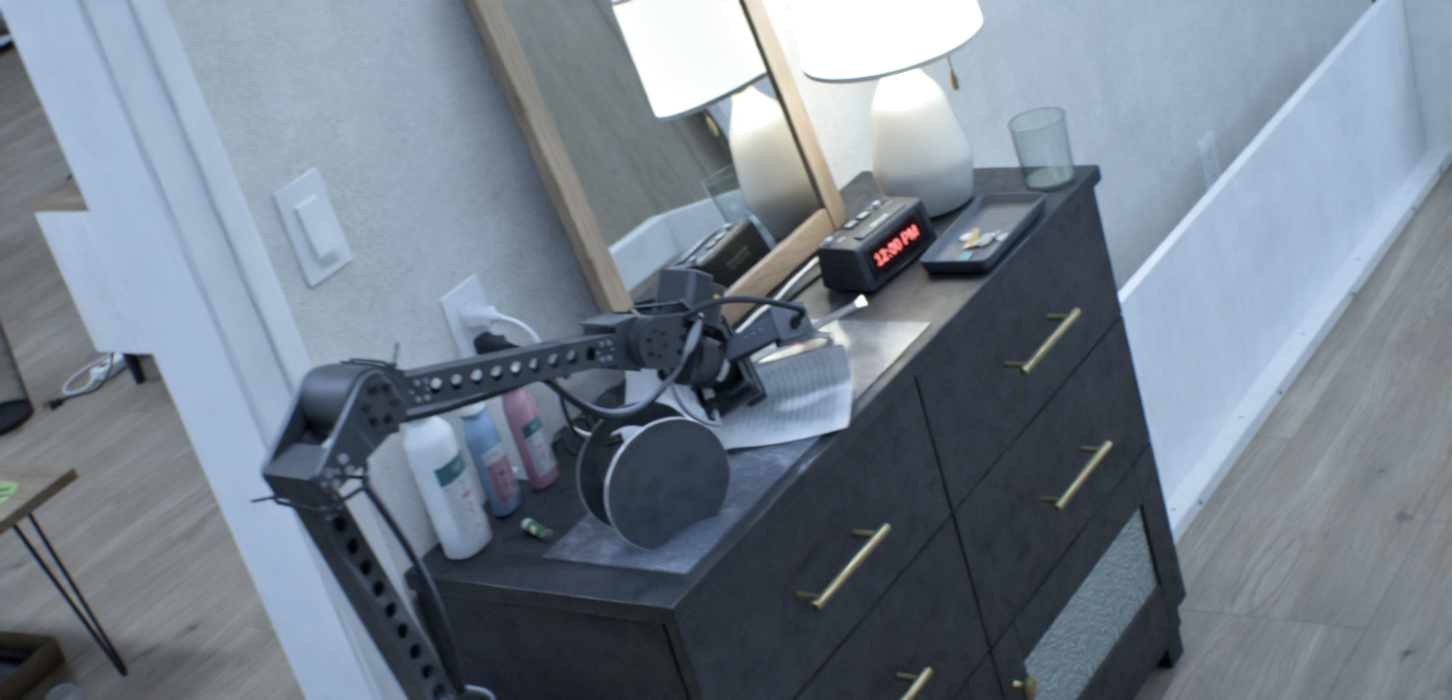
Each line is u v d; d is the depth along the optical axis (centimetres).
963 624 269.1
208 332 223.7
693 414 233.7
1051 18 365.8
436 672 206.7
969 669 270.6
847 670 248.1
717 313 234.4
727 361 237.9
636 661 228.6
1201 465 368.9
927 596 261.9
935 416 262.1
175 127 216.9
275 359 228.5
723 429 247.9
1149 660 316.1
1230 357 381.2
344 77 236.4
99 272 534.0
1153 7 397.2
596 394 272.5
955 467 266.3
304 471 192.4
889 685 255.5
